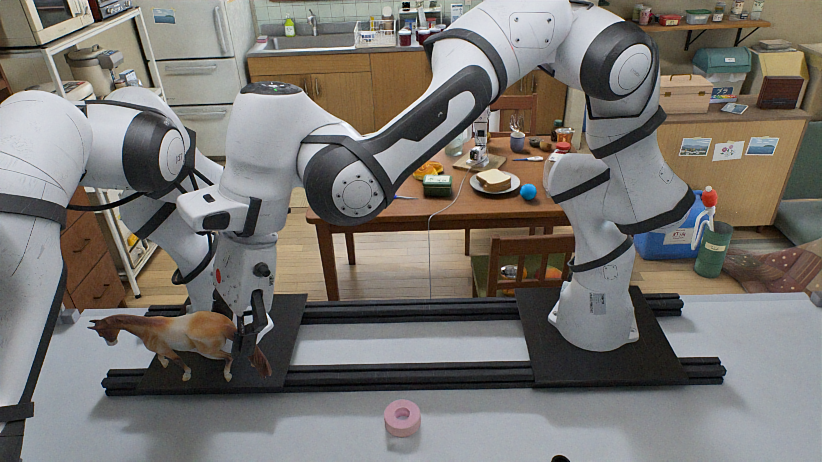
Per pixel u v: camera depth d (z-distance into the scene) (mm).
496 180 2283
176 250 1032
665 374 1081
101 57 2928
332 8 4407
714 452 984
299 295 1336
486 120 2412
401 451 1010
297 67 4110
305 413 1092
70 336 1312
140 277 3086
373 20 4352
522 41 685
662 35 4520
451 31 689
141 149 676
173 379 1119
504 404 1092
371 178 616
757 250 3073
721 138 2886
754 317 1277
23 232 547
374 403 1106
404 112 638
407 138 628
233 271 710
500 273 2089
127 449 1036
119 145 674
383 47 4035
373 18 4345
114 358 1243
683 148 2914
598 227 1045
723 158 2944
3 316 566
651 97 842
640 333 1180
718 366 1101
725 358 1172
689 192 940
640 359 1117
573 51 739
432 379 1112
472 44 670
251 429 1064
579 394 1106
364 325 1305
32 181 555
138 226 1003
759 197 3068
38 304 562
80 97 2497
